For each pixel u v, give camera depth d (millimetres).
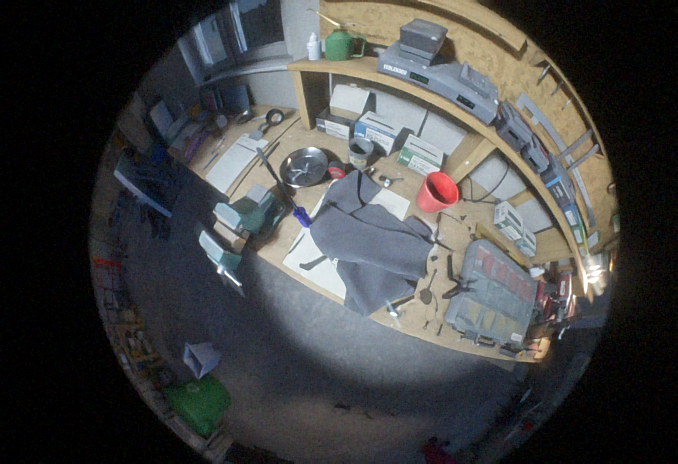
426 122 459
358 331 1145
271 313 1130
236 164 531
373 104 488
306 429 815
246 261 1210
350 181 432
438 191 446
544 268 424
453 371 1060
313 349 1086
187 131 594
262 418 792
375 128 424
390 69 206
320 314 1160
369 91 404
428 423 866
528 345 340
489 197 501
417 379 1046
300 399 939
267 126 592
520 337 297
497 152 352
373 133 435
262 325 1097
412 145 442
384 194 464
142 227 1127
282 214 424
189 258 1154
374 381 1037
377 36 192
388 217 443
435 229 450
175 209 1259
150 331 755
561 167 129
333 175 450
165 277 1052
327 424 864
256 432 677
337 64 236
